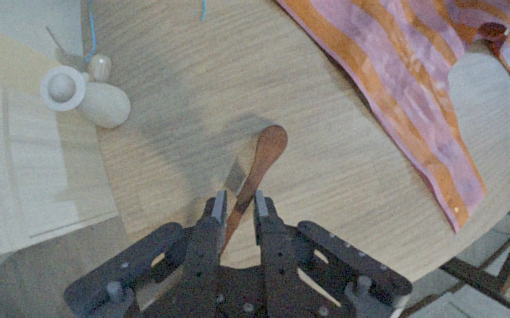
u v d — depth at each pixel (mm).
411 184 153
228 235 138
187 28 169
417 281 995
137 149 165
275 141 148
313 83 161
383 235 152
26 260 1111
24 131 430
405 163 154
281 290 56
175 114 165
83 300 50
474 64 156
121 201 163
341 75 161
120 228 1090
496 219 145
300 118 160
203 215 117
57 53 438
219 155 161
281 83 163
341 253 80
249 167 160
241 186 159
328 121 159
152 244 83
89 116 133
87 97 123
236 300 60
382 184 154
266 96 162
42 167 466
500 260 837
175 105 165
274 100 162
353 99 159
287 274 65
